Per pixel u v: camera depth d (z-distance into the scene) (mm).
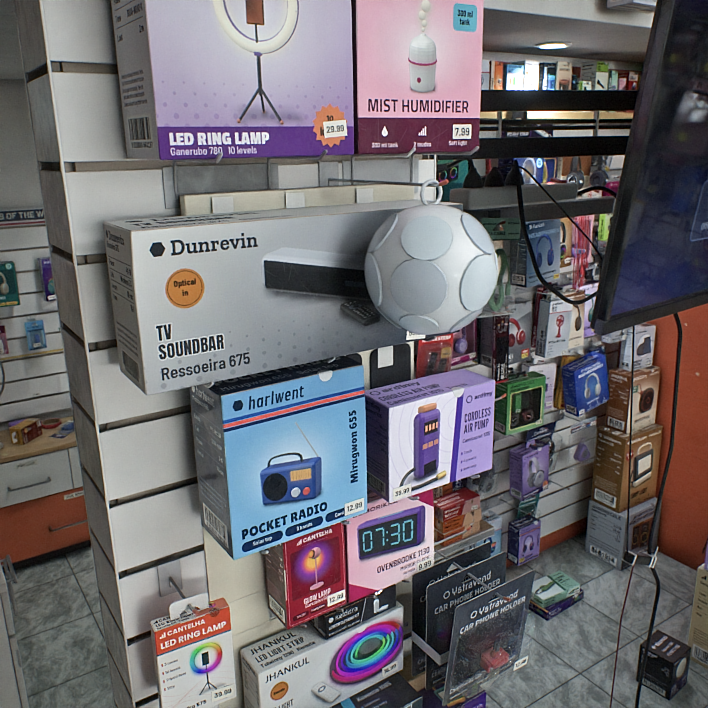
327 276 796
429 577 1090
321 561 970
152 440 865
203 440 827
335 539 977
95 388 812
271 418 796
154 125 673
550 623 2715
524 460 2694
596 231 2855
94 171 760
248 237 732
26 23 770
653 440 3013
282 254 758
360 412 869
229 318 741
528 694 2368
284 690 984
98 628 2738
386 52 795
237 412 769
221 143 708
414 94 829
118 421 849
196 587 948
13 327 3177
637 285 961
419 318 730
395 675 1105
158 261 685
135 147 730
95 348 815
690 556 3040
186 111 681
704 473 2917
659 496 1432
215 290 725
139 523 880
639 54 2546
